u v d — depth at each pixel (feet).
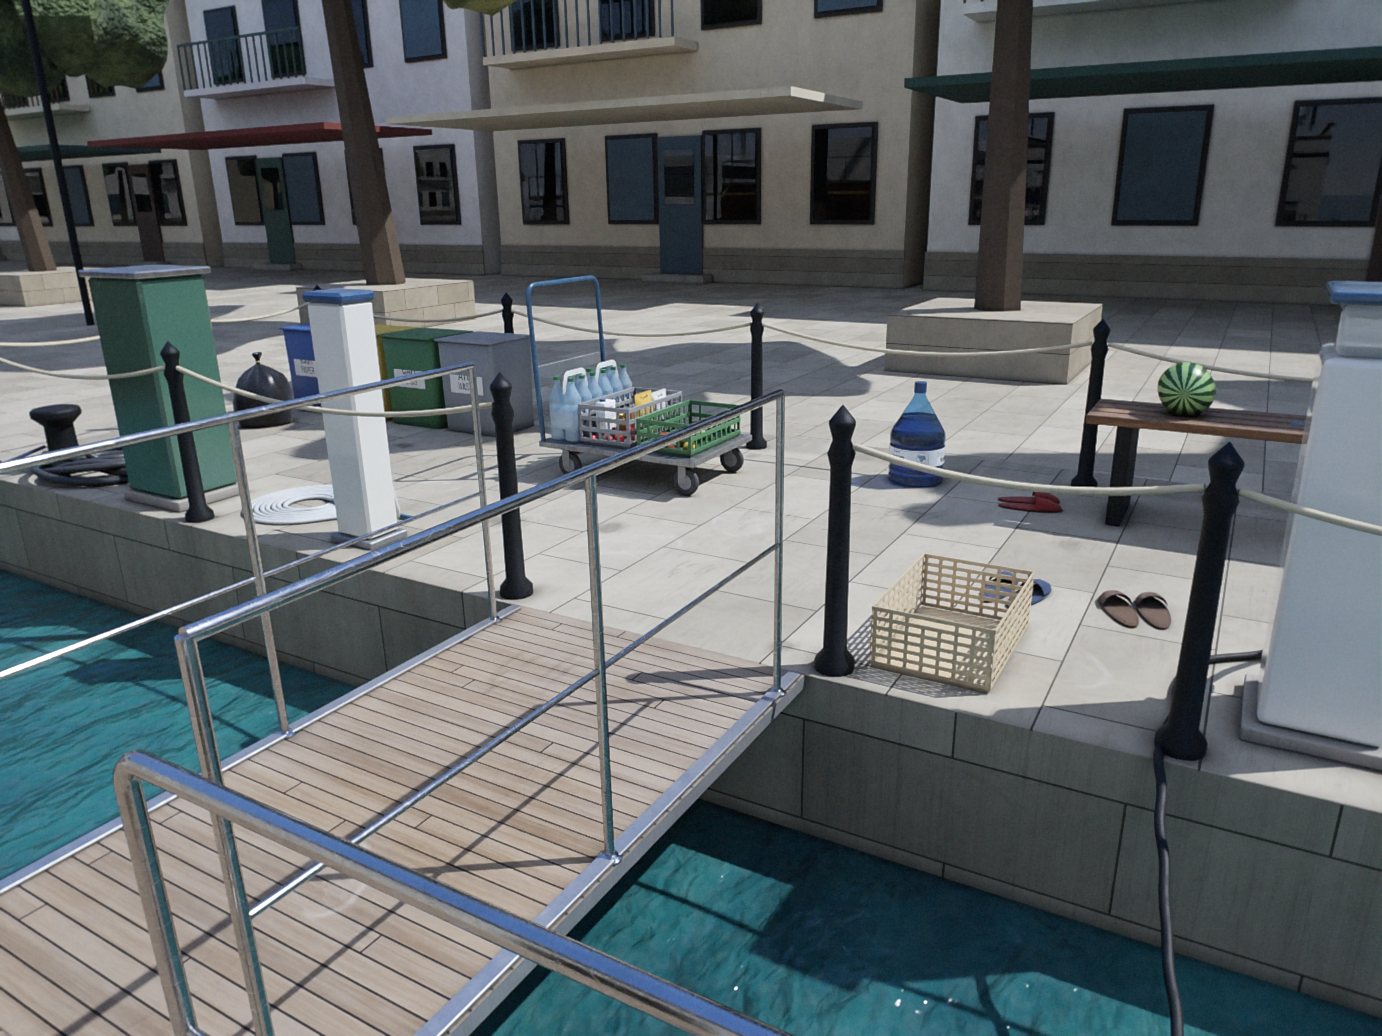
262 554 13.273
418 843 6.963
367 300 12.282
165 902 3.594
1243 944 7.938
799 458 17.063
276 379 19.978
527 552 12.702
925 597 10.743
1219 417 12.870
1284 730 7.998
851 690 9.147
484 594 11.365
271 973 5.793
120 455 16.458
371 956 5.918
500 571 12.064
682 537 13.178
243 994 5.639
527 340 19.226
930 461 15.110
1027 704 8.739
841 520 8.897
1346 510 7.335
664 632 10.303
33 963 5.882
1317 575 7.556
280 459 17.515
